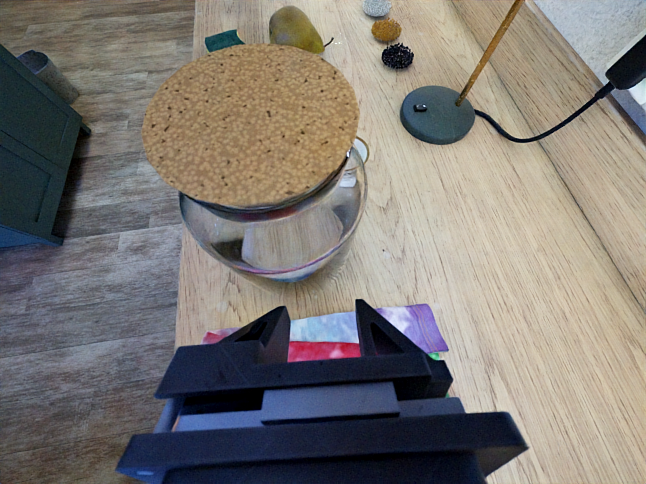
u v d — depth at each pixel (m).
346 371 0.073
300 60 0.141
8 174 1.095
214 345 0.085
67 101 1.670
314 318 0.279
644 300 0.290
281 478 0.058
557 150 0.361
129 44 1.931
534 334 0.283
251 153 0.116
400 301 0.298
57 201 1.288
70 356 1.109
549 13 0.361
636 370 0.270
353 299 0.299
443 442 0.057
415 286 0.304
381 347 0.119
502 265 0.314
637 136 0.277
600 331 0.285
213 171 0.112
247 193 0.108
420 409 0.069
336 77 0.135
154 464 0.059
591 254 0.319
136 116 1.648
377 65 0.456
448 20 0.507
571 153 0.344
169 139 0.119
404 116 0.392
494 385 0.265
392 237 0.329
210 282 0.307
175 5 2.127
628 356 0.275
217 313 0.293
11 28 2.011
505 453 0.059
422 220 0.338
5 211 1.058
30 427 1.011
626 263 0.301
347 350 0.258
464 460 0.057
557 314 0.292
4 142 1.091
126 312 1.179
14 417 1.024
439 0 0.534
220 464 0.060
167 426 0.071
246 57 0.142
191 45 1.924
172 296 1.207
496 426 0.058
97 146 1.555
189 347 0.085
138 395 1.052
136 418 1.022
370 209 0.344
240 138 0.120
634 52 0.241
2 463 0.968
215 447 0.061
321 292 0.302
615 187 0.301
